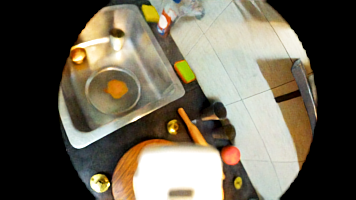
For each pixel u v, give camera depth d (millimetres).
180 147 92
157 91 624
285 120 340
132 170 298
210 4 356
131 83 576
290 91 299
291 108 314
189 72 512
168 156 83
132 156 309
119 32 533
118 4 450
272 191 485
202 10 381
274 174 446
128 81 571
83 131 308
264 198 545
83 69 475
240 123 483
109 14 444
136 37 566
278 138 380
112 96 514
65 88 324
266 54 309
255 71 354
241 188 521
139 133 368
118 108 515
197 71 540
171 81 502
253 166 523
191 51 514
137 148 322
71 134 268
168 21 441
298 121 309
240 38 342
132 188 284
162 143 362
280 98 324
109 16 454
